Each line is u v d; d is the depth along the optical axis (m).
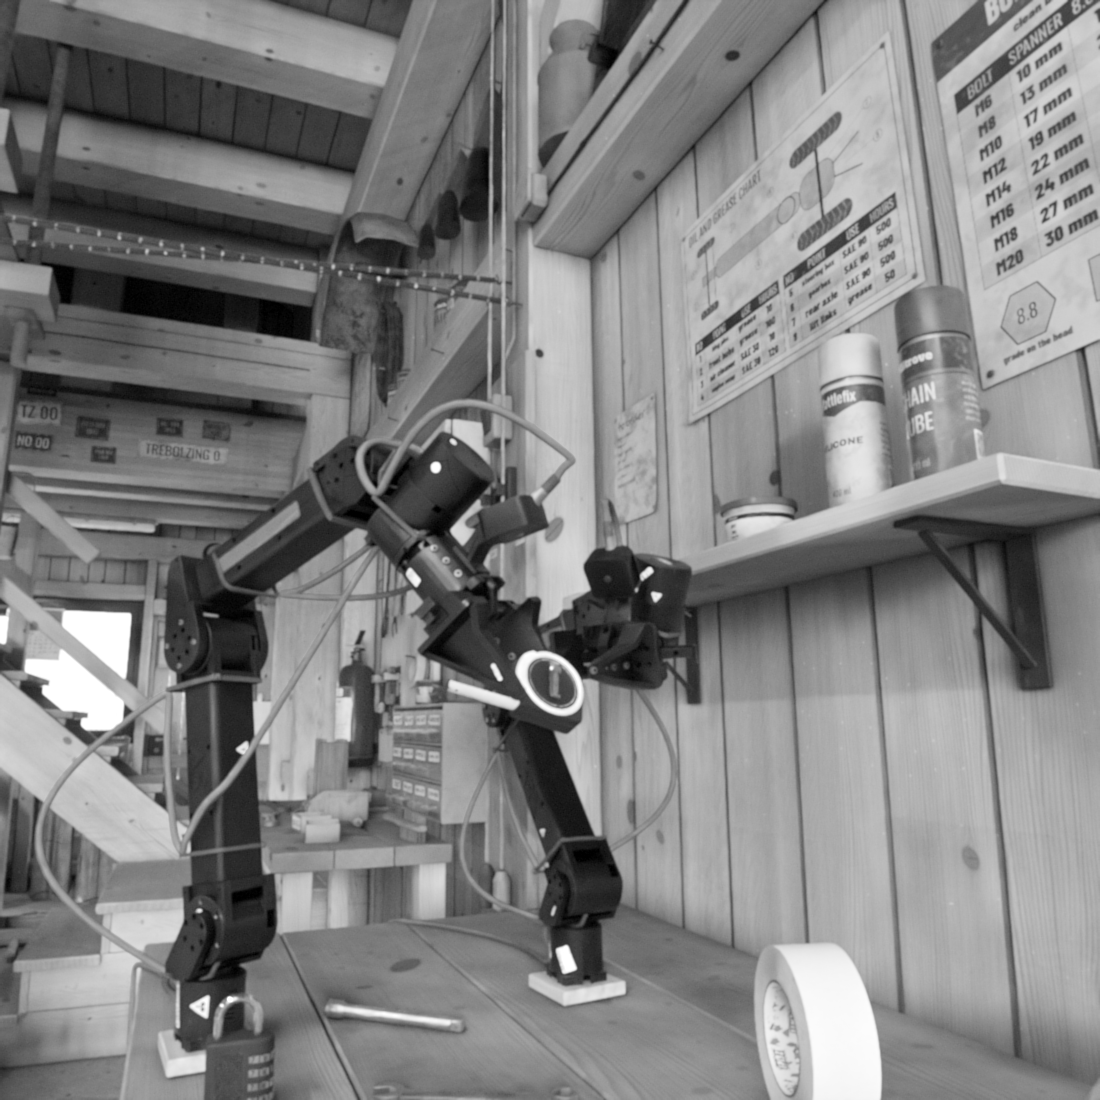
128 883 3.339
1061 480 0.644
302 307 7.295
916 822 0.875
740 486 1.208
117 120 3.561
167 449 5.149
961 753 0.831
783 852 1.064
